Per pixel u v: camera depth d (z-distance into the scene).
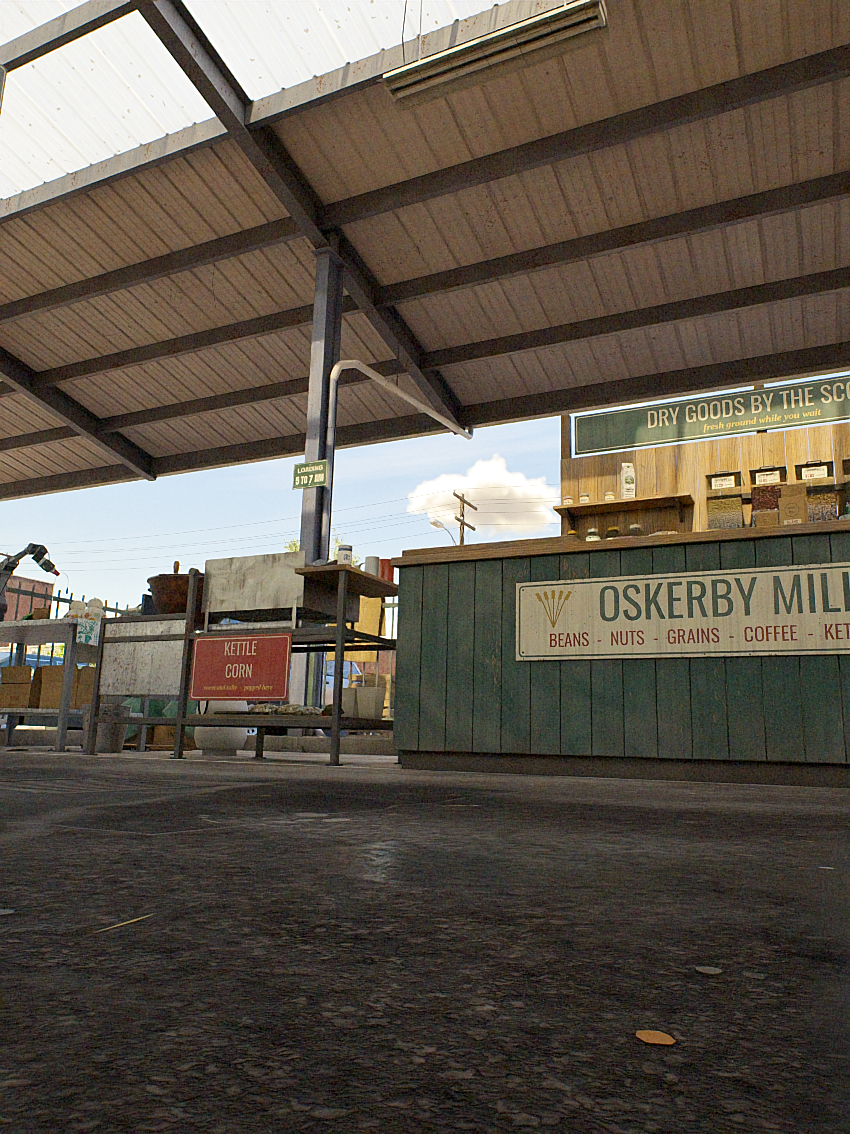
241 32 6.131
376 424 10.826
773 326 8.383
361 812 1.237
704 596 2.830
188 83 6.582
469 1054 0.285
